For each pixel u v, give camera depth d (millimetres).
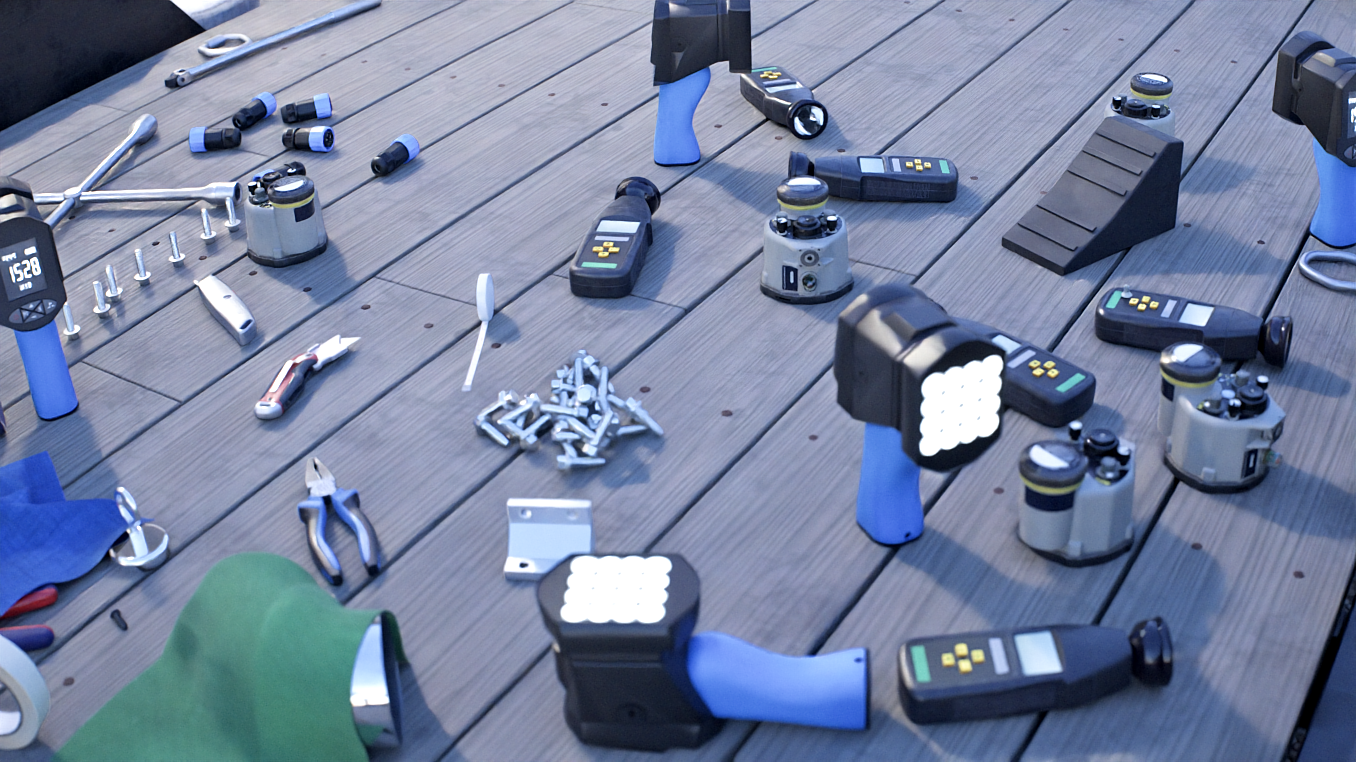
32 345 1466
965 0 2607
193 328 1668
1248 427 1373
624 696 1106
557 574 1115
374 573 1302
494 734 1144
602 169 2013
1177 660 1216
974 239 1837
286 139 2075
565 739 1142
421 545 1342
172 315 1694
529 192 1956
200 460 1449
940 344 1178
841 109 2183
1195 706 1170
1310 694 1219
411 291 1737
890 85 2262
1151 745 1135
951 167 1929
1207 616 1261
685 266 1783
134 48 2491
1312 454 1459
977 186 1964
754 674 1122
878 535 1341
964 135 2103
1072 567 1316
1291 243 1838
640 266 1757
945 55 2373
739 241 1835
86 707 1146
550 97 2232
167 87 2332
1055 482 1263
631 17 2534
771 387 1564
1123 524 1319
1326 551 1331
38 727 1082
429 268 1783
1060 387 1497
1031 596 1286
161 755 1105
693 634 1246
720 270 1774
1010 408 1530
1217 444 1383
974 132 2112
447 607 1272
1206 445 1390
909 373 1181
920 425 1193
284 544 1339
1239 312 1605
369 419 1512
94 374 1584
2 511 1321
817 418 1514
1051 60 2358
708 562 1326
